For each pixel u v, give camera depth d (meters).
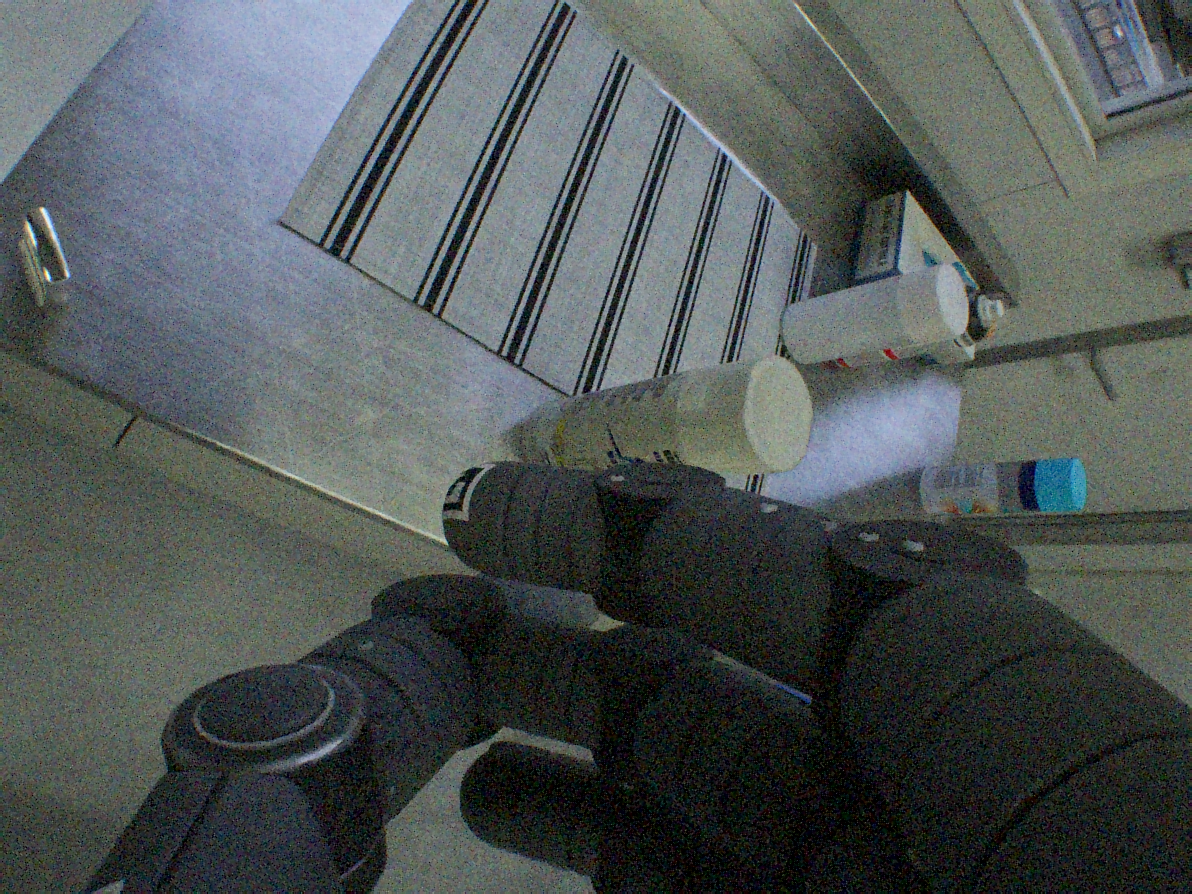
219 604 1.180
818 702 0.103
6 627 0.963
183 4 0.386
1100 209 0.854
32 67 0.331
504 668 0.150
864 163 0.850
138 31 0.369
